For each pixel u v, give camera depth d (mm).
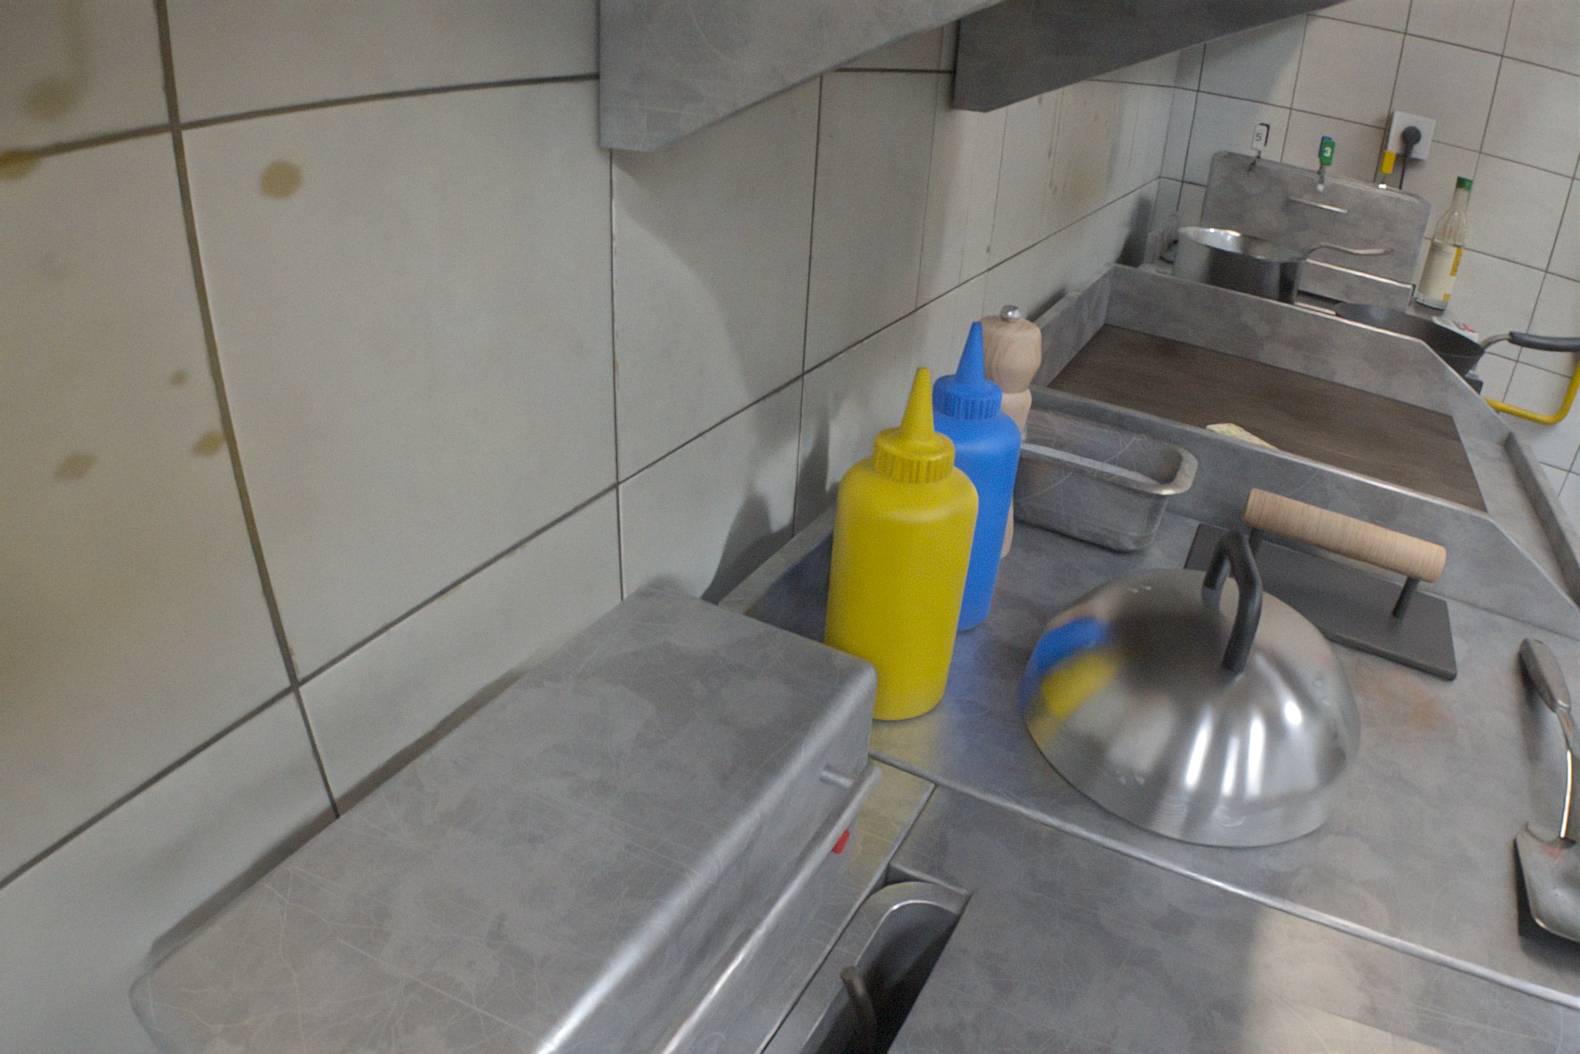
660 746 314
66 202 202
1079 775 466
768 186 515
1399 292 1422
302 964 227
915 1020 348
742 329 540
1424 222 1354
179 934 299
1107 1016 349
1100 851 433
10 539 215
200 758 294
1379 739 506
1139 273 1218
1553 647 597
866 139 604
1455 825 443
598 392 440
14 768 230
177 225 234
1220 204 1519
